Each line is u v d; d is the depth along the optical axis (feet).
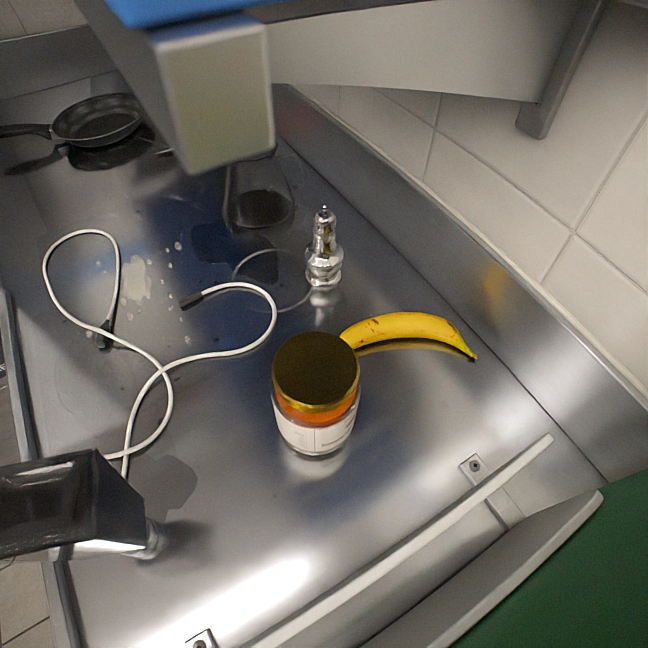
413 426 1.476
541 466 1.384
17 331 1.677
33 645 3.214
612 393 1.187
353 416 1.275
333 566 1.200
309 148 2.299
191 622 1.095
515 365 1.566
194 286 1.837
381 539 1.249
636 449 1.179
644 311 1.034
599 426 1.286
